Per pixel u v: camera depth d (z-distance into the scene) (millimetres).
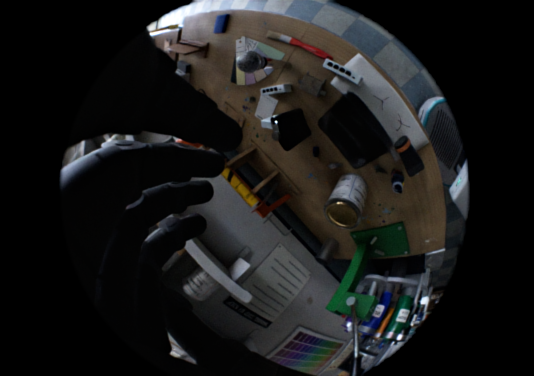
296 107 332
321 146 366
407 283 251
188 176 69
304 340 456
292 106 338
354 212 270
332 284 670
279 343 425
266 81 321
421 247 217
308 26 114
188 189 85
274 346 408
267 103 381
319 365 344
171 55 412
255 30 178
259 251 597
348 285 336
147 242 57
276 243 639
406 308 163
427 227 184
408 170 169
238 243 576
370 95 173
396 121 162
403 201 245
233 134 54
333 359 394
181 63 400
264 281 550
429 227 177
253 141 556
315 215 594
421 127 113
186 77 480
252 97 388
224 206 608
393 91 122
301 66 227
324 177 432
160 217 62
